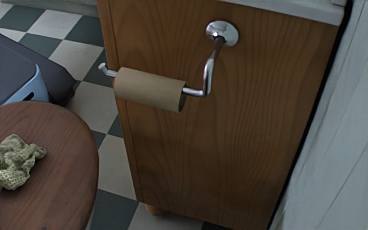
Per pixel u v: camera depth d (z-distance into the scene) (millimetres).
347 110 367
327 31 500
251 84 617
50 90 1319
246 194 870
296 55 547
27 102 837
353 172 284
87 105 1428
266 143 715
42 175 717
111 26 617
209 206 966
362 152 275
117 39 635
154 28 593
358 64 359
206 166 834
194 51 604
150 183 972
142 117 775
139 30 606
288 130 669
